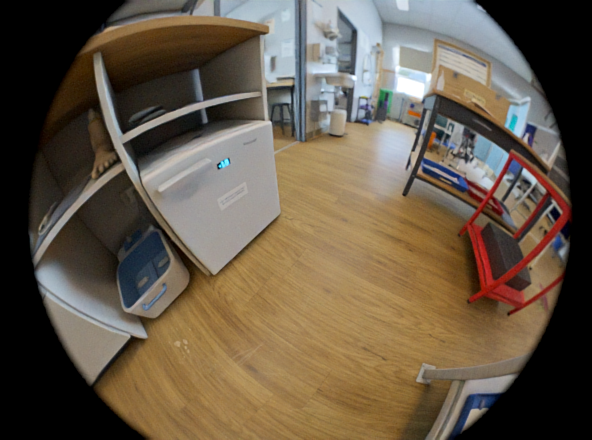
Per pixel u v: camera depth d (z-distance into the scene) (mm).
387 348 379
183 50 249
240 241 651
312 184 1118
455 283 507
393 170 1337
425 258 646
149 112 255
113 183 421
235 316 488
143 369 208
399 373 293
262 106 506
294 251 717
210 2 255
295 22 839
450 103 480
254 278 614
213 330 434
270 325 474
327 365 363
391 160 1517
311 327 471
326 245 740
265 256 695
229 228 565
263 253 707
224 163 435
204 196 420
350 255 695
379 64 3077
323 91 1618
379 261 662
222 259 588
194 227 424
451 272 557
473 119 422
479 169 1911
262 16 1186
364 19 1428
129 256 458
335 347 411
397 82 3473
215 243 526
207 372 305
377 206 947
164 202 311
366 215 887
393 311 484
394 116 4183
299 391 294
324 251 716
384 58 3034
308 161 1399
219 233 528
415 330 405
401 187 1122
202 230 456
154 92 421
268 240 762
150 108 249
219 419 168
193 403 189
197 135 448
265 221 758
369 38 1954
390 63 3048
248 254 700
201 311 481
